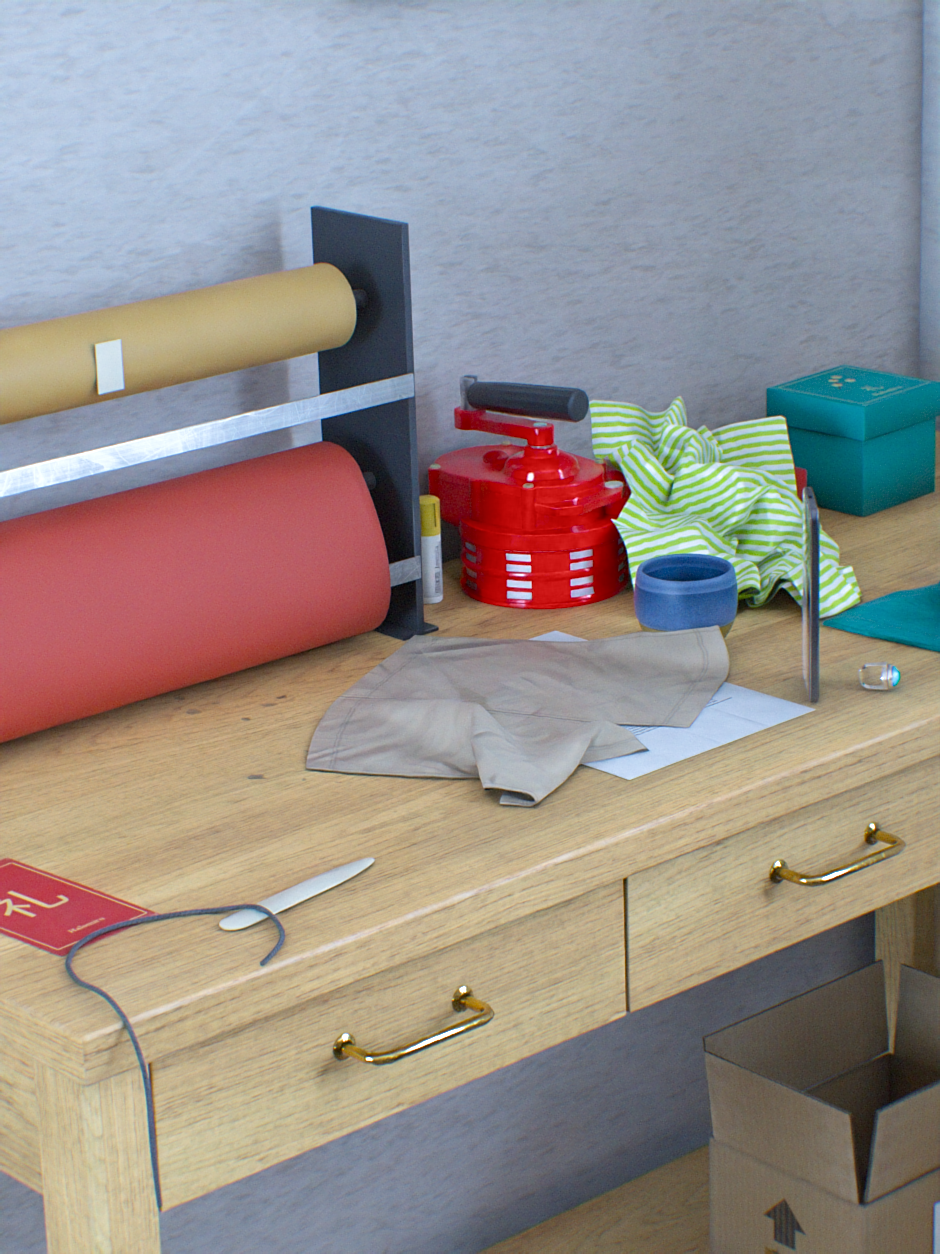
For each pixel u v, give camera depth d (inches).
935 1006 125.95
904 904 135.78
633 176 119.59
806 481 122.28
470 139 113.87
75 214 103.41
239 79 106.57
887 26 127.05
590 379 120.39
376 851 91.12
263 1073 87.00
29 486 96.76
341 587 105.70
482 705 102.06
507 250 116.19
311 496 105.41
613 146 118.57
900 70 128.12
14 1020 82.44
